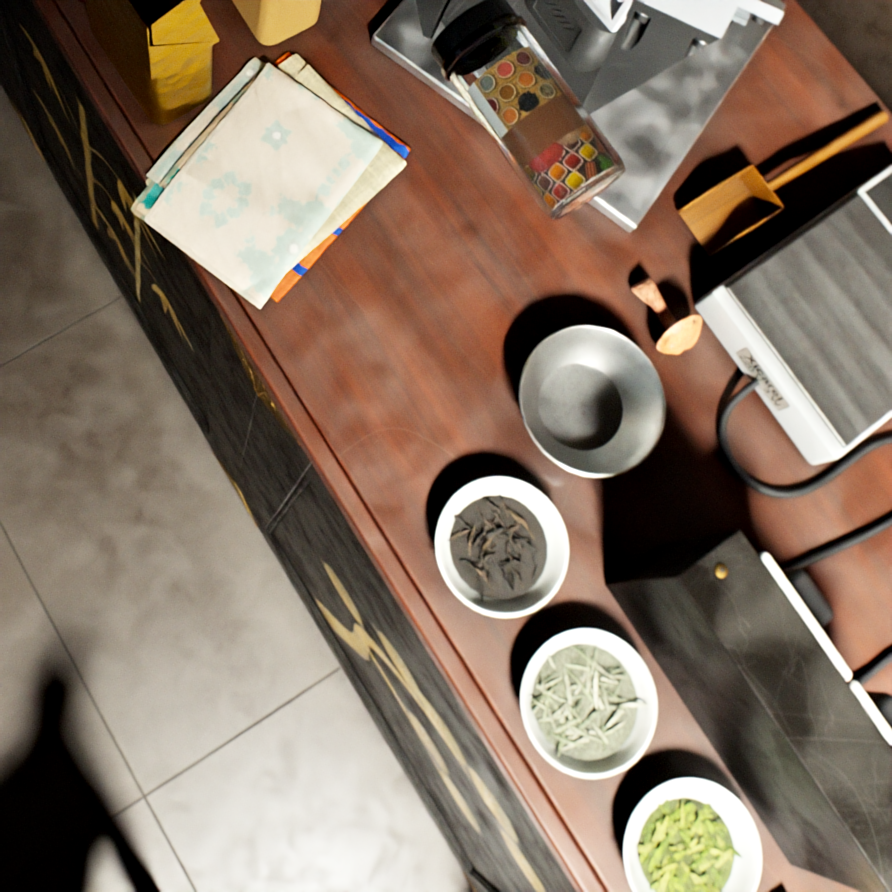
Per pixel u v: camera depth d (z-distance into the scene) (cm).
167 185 86.1
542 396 81.0
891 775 60.2
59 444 163.1
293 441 85.3
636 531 77.7
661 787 69.5
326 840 143.9
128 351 168.5
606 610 75.7
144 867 142.3
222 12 92.7
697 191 87.5
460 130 89.1
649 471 79.3
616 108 88.5
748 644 62.9
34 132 162.8
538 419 80.0
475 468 79.2
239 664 152.2
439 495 78.5
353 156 86.5
